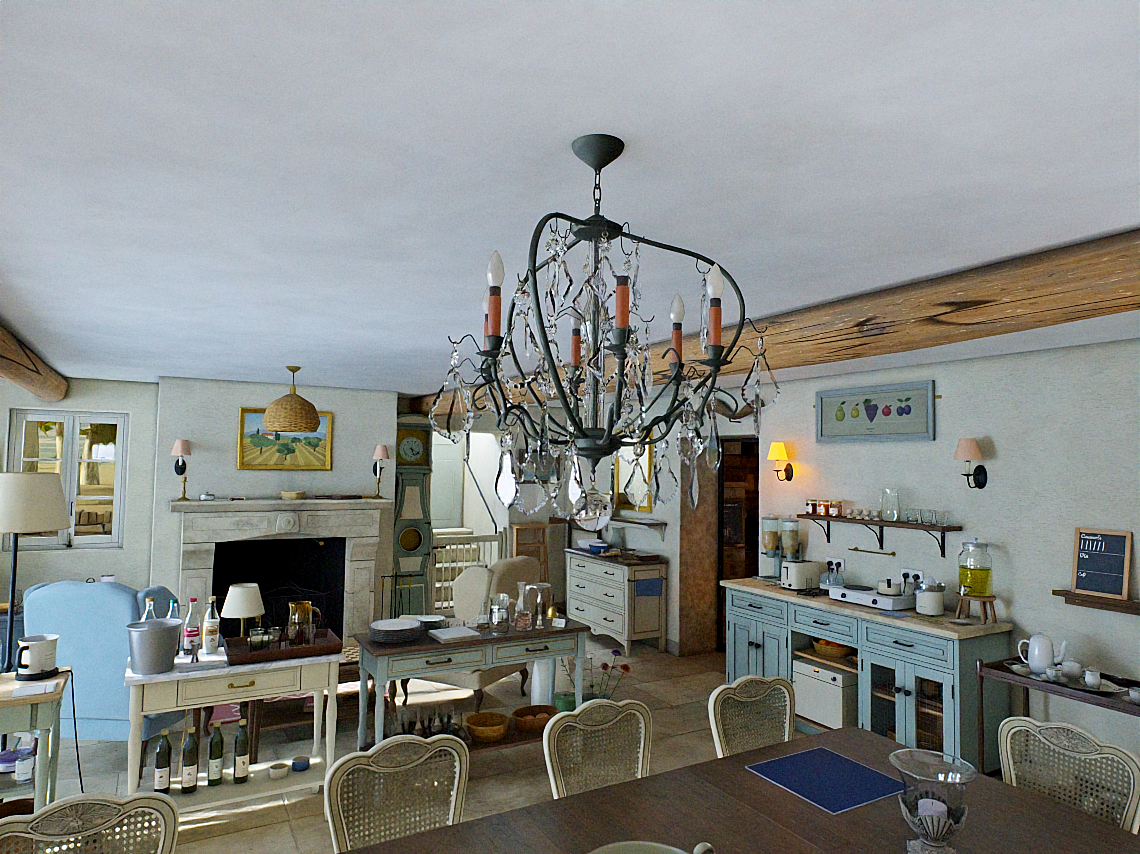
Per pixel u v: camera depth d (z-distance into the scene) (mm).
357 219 1989
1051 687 3324
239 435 6155
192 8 1066
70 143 1534
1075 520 3769
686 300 2902
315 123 1425
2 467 5877
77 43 1161
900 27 1084
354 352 4447
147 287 2827
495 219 1971
